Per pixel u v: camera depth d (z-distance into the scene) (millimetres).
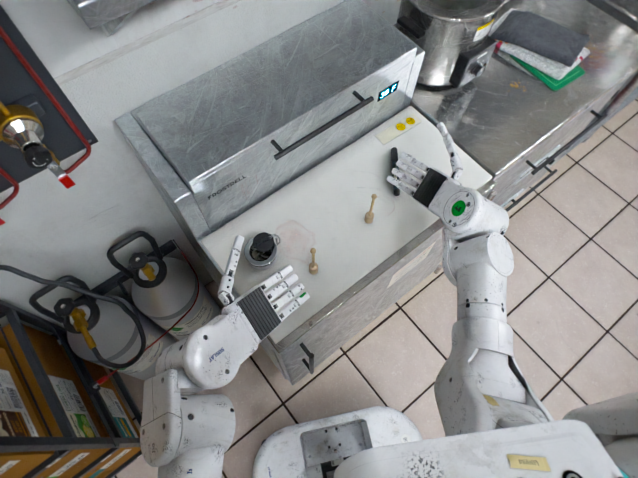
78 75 798
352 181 1036
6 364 1013
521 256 1917
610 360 1718
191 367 524
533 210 2024
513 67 1216
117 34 793
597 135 2231
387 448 185
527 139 1101
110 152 981
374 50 949
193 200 844
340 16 997
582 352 1731
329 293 909
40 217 990
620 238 1964
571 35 1210
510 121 1127
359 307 1091
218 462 531
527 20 1238
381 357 1711
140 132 881
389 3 1232
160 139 831
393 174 1030
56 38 730
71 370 1283
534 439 185
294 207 1002
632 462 271
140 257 1151
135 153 953
